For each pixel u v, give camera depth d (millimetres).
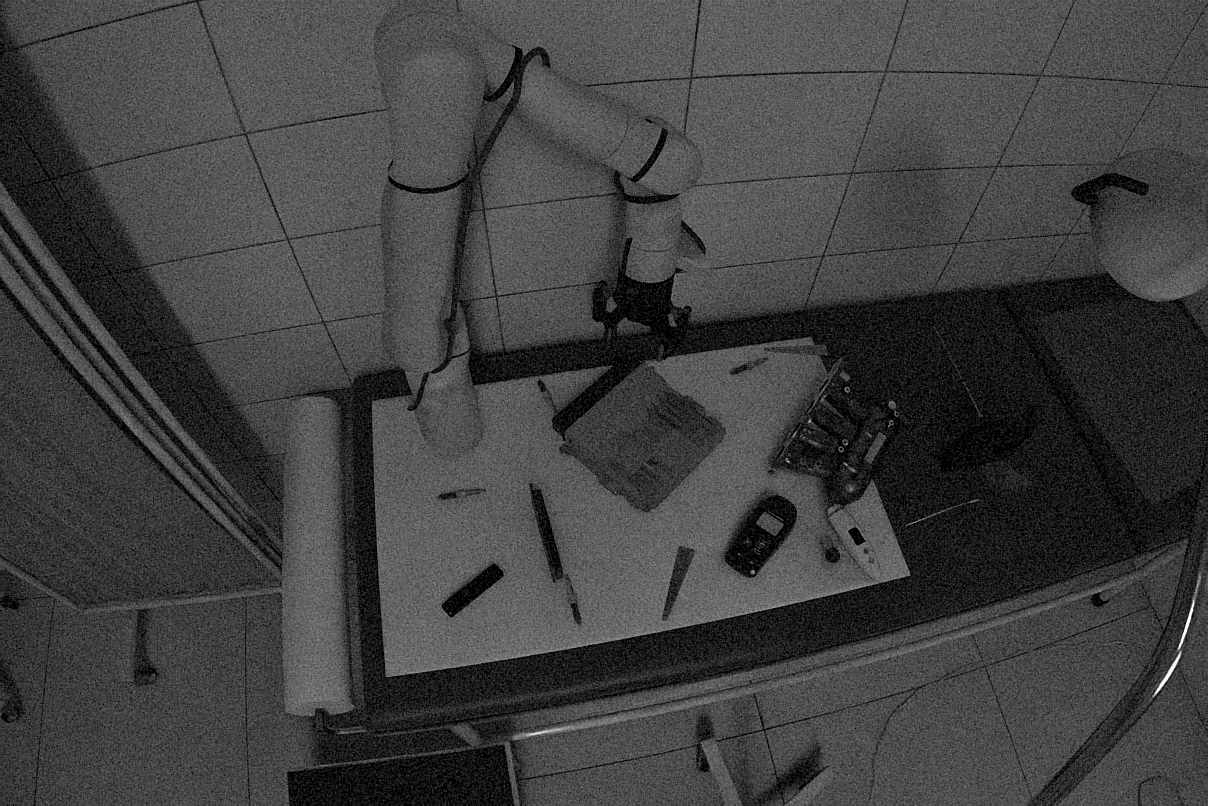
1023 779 1508
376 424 1209
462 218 740
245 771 1481
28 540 1085
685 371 1288
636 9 848
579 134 717
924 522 1136
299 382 1322
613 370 1234
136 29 707
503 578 1068
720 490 1160
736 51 925
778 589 1069
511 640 1016
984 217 1309
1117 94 1081
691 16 869
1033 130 1132
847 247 1314
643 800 1499
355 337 1253
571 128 710
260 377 1285
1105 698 1611
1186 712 1576
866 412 1181
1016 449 1175
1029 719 1590
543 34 854
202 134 852
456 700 971
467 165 711
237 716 1552
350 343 1263
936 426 1240
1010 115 1096
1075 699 1613
